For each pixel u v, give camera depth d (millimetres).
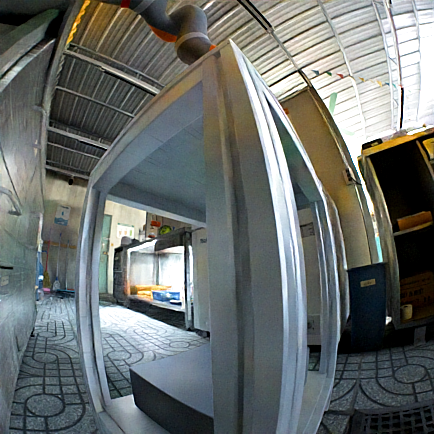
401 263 742
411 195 707
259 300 71
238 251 90
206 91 129
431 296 419
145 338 1093
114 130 2873
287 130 208
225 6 1110
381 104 2022
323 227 409
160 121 192
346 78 1780
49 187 3490
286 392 53
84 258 290
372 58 1286
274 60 1789
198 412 154
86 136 2851
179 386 217
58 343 685
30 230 568
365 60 1374
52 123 2300
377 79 1588
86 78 1753
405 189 773
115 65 1703
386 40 872
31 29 82
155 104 200
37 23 85
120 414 197
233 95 108
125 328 1286
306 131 1544
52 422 160
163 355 824
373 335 497
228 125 114
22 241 444
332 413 241
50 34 147
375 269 569
